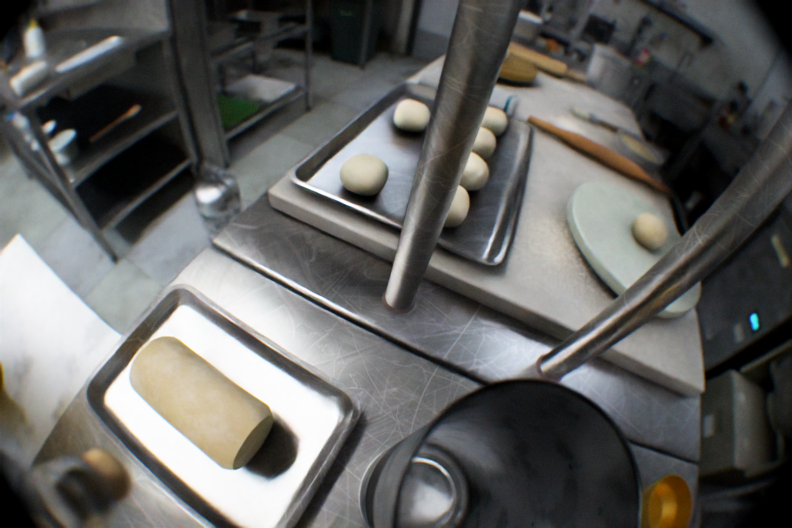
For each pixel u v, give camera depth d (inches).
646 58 78.40
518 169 19.28
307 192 15.97
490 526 7.36
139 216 55.49
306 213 15.57
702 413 41.23
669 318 14.44
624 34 83.99
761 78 62.18
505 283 14.26
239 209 45.23
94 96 49.77
